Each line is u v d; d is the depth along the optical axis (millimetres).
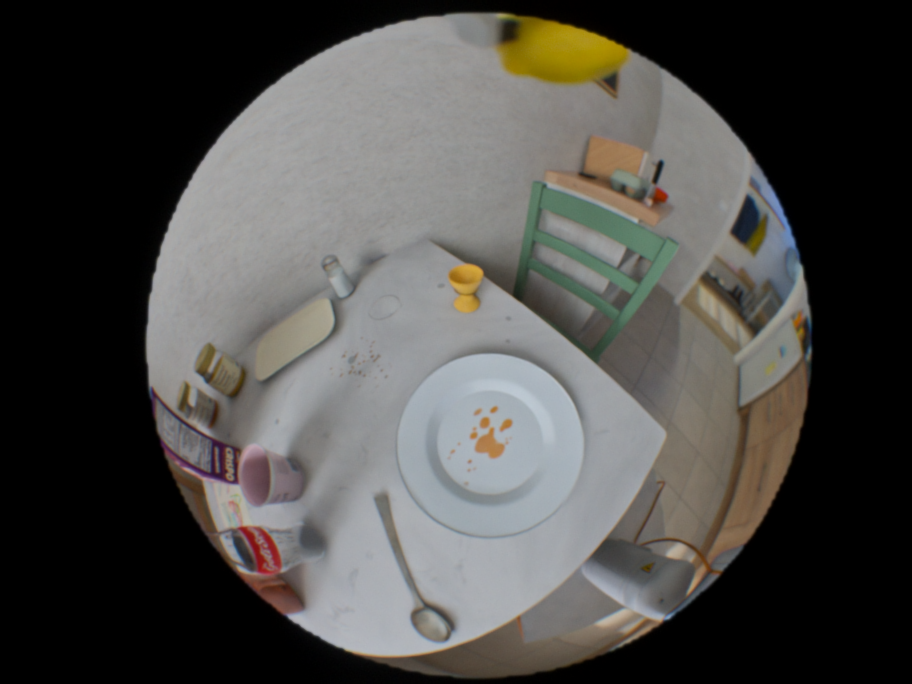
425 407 212
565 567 123
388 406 227
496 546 143
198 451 76
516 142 392
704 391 940
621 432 204
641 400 954
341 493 164
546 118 362
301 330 288
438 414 213
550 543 141
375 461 189
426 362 262
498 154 397
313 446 190
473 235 557
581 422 215
